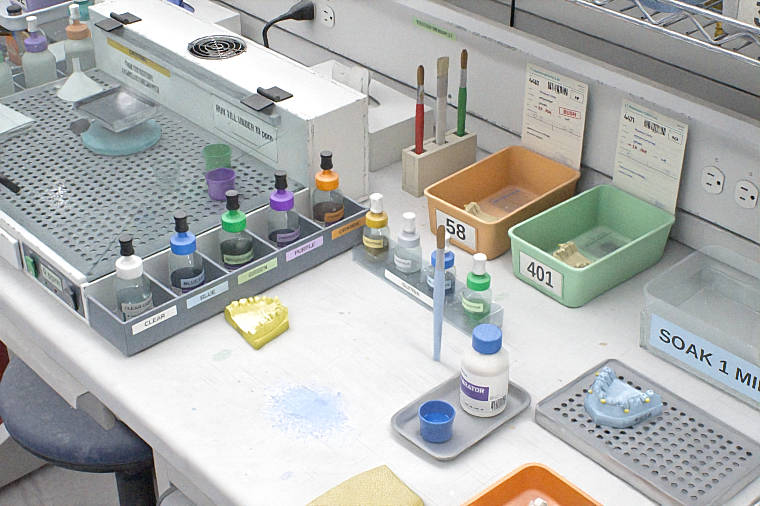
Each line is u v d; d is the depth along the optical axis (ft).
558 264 4.383
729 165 4.454
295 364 4.186
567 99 4.865
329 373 4.143
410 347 4.269
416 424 3.909
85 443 5.517
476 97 5.341
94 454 5.503
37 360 4.661
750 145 4.351
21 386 5.832
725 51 3.261
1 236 4.604
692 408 3.911
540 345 4.279
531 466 3.615
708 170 4.522
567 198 4.952
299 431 3.885
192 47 5.336
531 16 6.940
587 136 4.931
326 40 6.005
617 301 4.510
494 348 3.817
